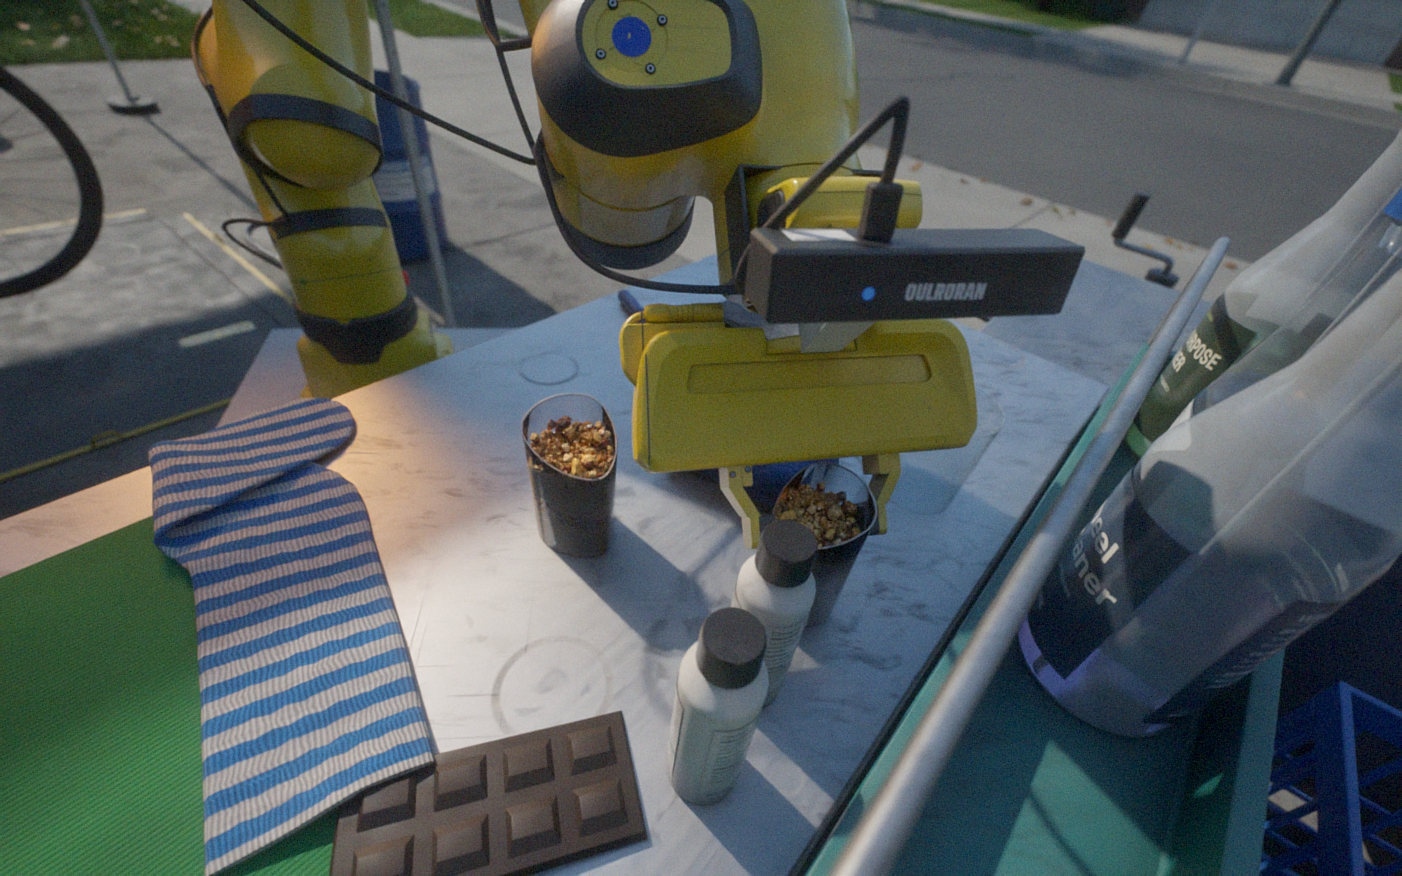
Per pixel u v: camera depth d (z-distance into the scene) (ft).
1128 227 3.852
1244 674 0.884
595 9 0.925
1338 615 2.140
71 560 1.171
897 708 1.145
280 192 1.995
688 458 1.033
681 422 1.032
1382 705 1.669
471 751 0.983
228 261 7.788
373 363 2.293
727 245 1.077
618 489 1.483
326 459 1.450
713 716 0.780
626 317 2.098
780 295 0.688
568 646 1.161
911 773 0.483
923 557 1.431
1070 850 0.886
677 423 1.031
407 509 1.365
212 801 0.897
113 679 1.020
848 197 0.861
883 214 0.701
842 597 1.318
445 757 0.971
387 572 1.239
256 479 1.322
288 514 1.298
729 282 1.099
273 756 0.948
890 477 1.142
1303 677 2.304
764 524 1.091
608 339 1.981
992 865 0.859
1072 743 1.006
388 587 1.205
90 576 1.151
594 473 1.162
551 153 1.103
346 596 1.169
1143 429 1.577
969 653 0.575
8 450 5.172
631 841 0.926
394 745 0.966
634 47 0.927
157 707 0.995
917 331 1.100
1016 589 0.636
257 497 1.322
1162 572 0.833
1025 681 1.081
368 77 1.755
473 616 1.186
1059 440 1.842
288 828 0.873
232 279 7.491
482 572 1.263
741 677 0.748
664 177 1.053
